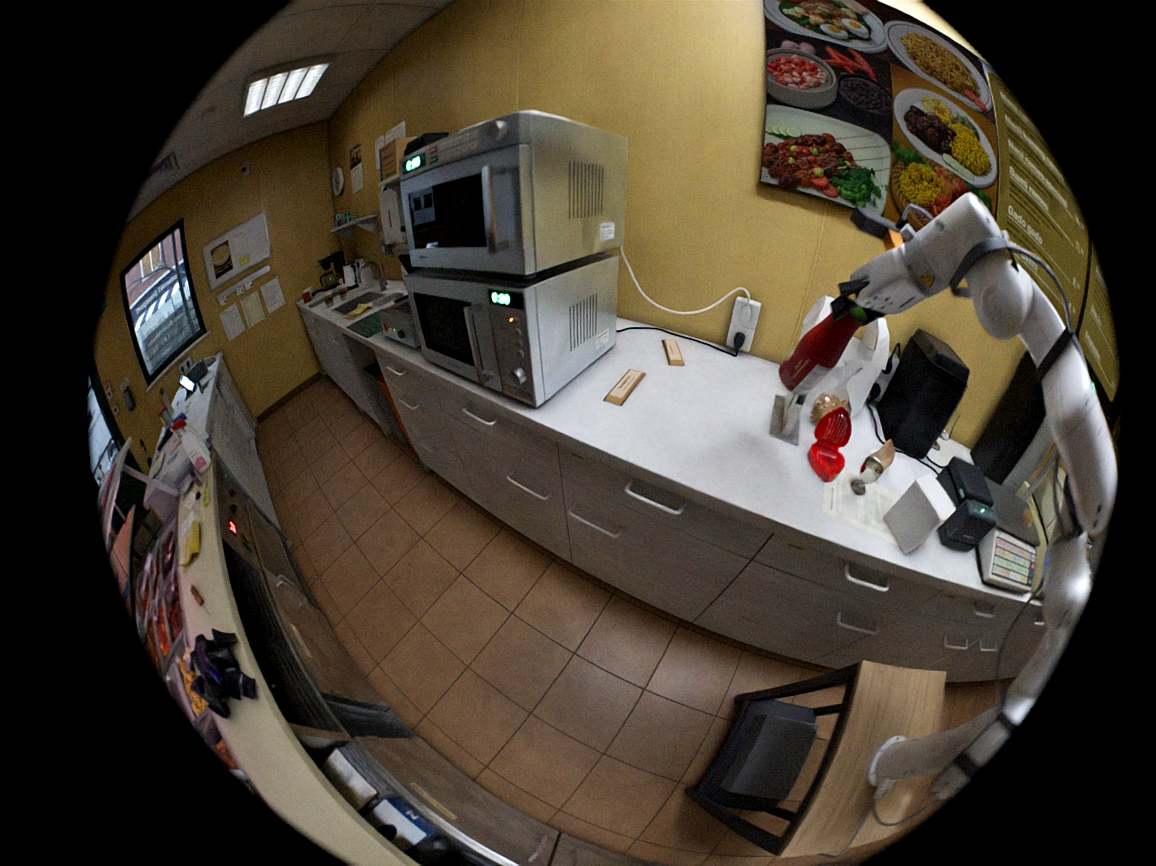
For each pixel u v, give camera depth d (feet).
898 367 2.345
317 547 3.912
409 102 3.220
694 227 2.926
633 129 2.527
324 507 4.607
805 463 2.102
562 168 1.681
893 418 2.227
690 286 3.340
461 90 2.834
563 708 2.747
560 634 3.558
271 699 0.571
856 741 0.737
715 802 1.259
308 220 5.743
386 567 3.975
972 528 1.120
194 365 2.868
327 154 5.015
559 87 2.455
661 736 2.441
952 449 2.148
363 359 5.238
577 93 2.447
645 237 3.260
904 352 2.218
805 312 2.801
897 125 1.093
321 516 4.434
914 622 1.524
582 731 2.509
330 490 4.949
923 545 1.395
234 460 2.954
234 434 3.539
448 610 3.635
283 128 2.896
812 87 1.351
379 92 3.204
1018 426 1.206
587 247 2.287
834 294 2.522
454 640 3.300
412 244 2.224
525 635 3.505
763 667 3.037
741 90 1.765
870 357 2.454
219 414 2.984
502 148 1.419
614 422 2.430
